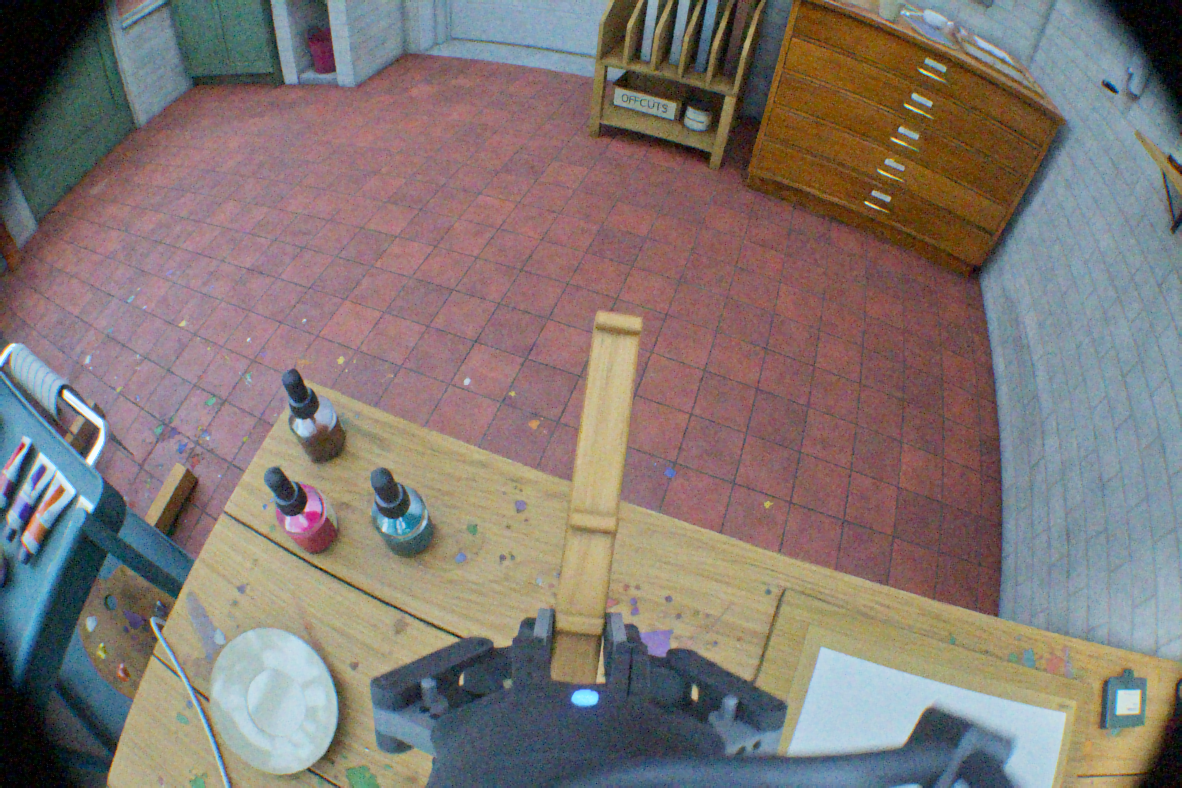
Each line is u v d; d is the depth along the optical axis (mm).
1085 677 431
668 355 1643
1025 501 1343
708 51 1874
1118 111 1012
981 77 1364
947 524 1423
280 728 369
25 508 404
